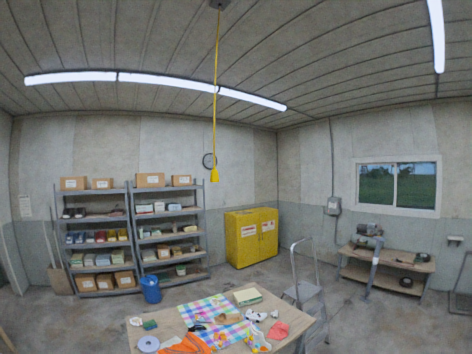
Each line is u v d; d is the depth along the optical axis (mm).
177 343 764
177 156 3108
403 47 887
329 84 1951
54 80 956
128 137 2583
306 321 965
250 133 4037
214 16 938
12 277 814
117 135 2467
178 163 3122
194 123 3275
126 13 706
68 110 1869
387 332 1149
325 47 1240
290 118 3547
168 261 2562
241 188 3912
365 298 1898
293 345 1404
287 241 4290
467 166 1154
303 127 3806
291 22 980
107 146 2375
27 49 426
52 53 686
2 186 982
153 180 2499
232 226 3433
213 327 954
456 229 1279
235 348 770
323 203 3463
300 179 3952
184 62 1513
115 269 2051
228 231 3571
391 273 2153
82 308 1454
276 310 1097
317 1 734
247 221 3440
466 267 979
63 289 1533
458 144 1265
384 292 1913
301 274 3029
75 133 2012
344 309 1842
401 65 1150
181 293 2462
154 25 918
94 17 606
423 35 624
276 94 2392
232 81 2014
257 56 1492
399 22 642
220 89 2090
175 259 2633
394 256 1979
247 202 4008
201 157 3378
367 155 2656
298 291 1461
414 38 714
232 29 1087
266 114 3329
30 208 1476
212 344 794
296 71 1719
